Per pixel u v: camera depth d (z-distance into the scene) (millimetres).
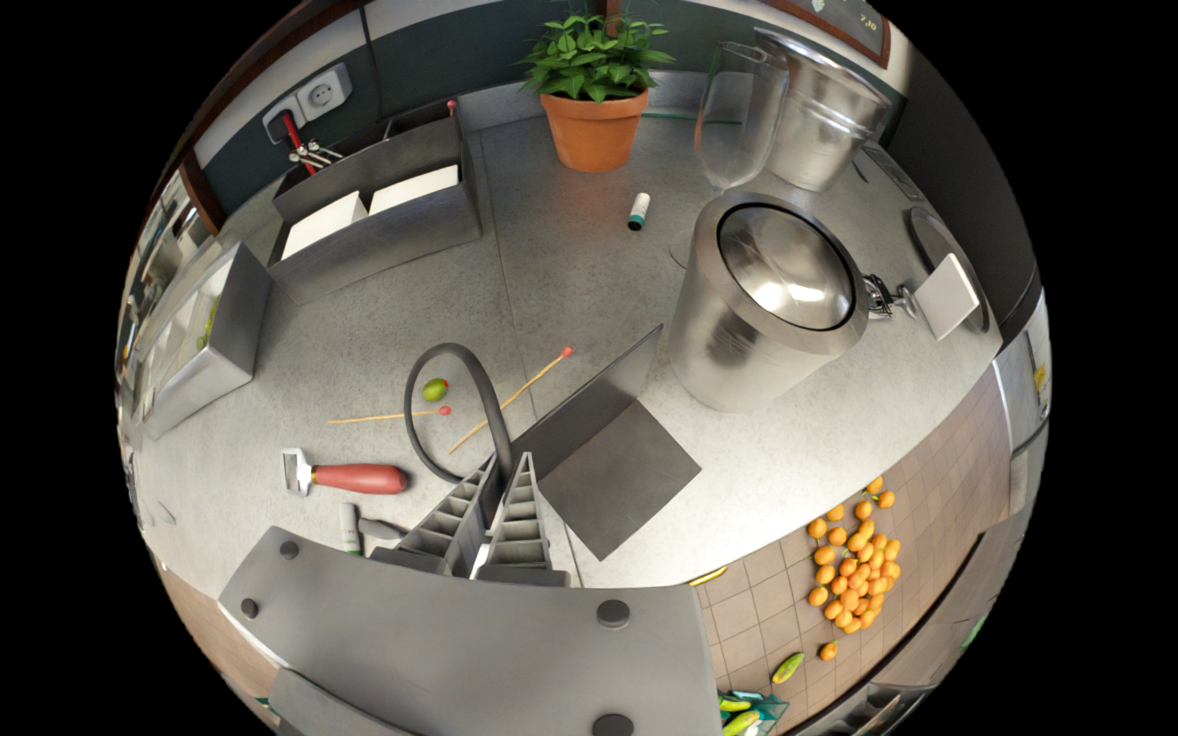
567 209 361
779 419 271
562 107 296
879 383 282
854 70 347
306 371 292
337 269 304
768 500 246
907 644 674
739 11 285
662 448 262
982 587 359
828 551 926
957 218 387
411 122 308
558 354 295
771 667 834
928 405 270
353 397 281
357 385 286
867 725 313
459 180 352
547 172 389
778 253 168
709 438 267
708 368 229
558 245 340
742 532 238
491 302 315
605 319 307
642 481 253
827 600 916
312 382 287
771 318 164
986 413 1139
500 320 308
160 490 206
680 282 322
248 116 204
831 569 898
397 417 274
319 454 260
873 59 270
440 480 255
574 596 61
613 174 386
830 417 270
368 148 267
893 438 259
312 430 269
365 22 186
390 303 318
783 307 165
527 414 276
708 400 265
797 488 248
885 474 1085
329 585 55
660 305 312
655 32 218
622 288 319
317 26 139
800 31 295
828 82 215
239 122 198
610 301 314
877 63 276
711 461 260
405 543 95
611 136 331
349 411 276
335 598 52
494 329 304
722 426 270
